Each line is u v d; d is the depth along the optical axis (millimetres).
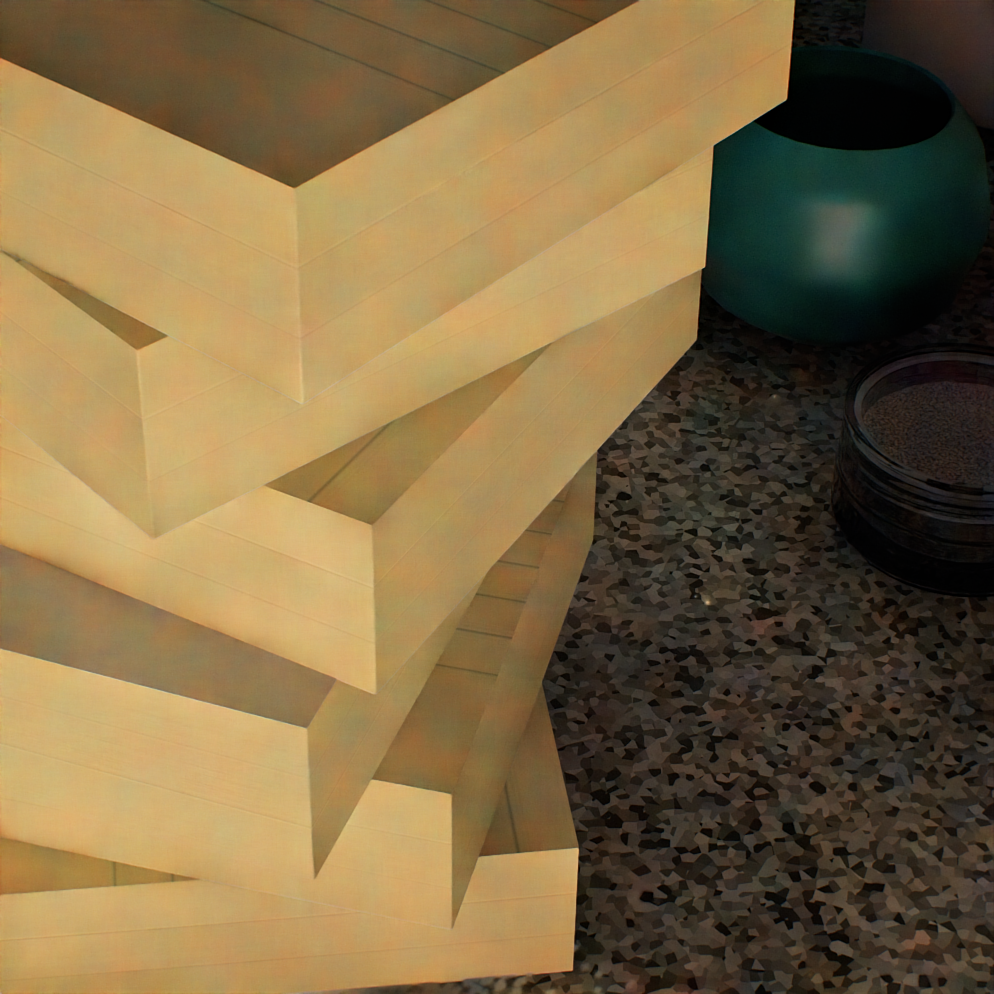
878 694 465
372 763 361
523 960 406
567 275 346
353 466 326
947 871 428
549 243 316
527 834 394
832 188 524
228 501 320
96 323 301
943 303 550
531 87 298
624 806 440
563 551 424
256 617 338
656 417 537
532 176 306
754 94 342
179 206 285
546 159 307
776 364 555
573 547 434
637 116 320
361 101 287
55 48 297
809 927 417
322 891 379
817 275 531
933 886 425
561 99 305
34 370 320
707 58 328
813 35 689
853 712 461
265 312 284
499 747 392
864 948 413
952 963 411
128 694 336
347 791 352
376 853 371
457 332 336
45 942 388
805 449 529
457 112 288
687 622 482
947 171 531
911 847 433
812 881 426
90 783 350
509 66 294
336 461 327
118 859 387
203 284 289
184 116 283
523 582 399
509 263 310
